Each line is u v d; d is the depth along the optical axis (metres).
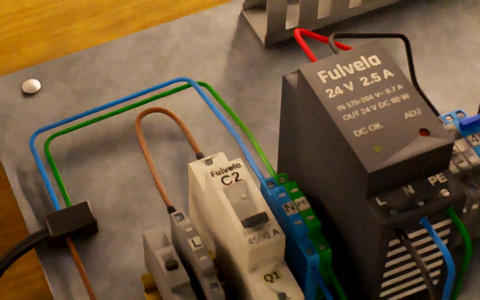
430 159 0.489
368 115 0.498
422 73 0.646
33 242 0.575
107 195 0.599
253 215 0.504
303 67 0.518
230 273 0.541
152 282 0.556
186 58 0.661
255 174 0.604
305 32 0.575
